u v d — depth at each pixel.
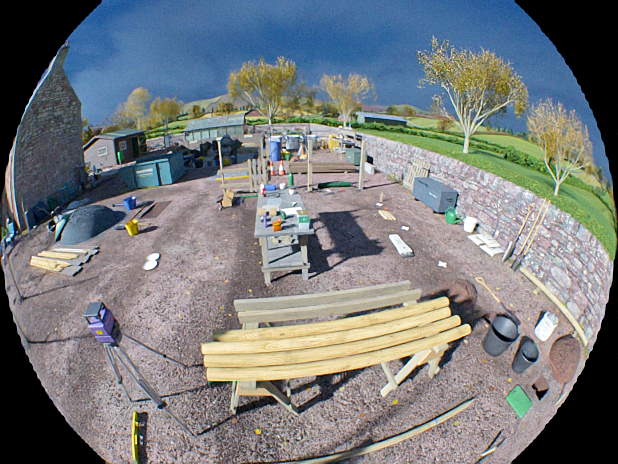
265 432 1.349
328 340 1.400
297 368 1.202
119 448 0.754
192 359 1.919
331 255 3.640
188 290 2.832
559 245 2.249
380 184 7.249
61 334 1.614
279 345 1.358
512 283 2.759
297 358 1.278
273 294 2.856
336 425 1.421
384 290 1.790
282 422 1.442
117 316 2.223
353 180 7.564
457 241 3.994
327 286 3.000
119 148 14.510
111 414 1.076
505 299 2.487
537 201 2.750
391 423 1.381
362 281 3.069
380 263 3.441
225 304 2.659
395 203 5.738
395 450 1.148
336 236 4.193
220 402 1.551
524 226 3.105
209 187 6.998
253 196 6.035
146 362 1.765
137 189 7.372
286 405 1.392
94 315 0.862
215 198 6.045
